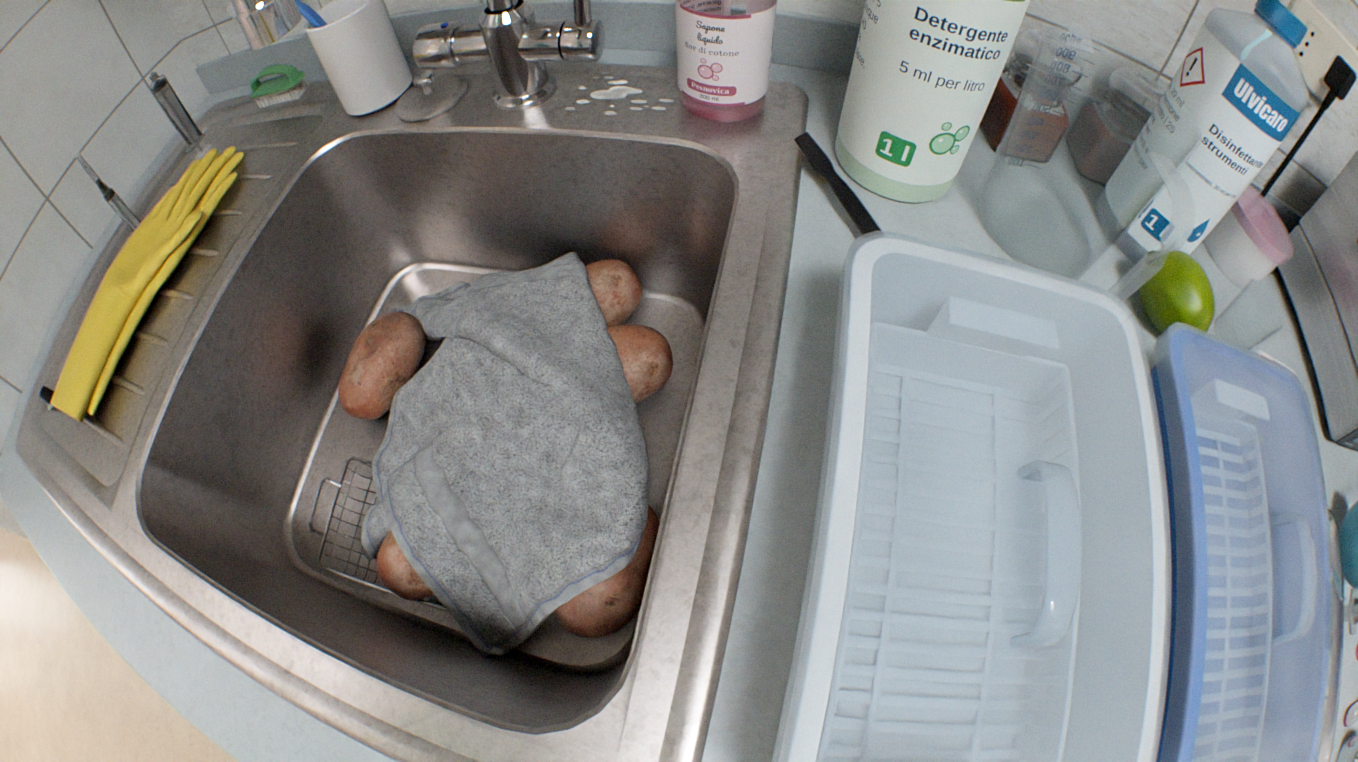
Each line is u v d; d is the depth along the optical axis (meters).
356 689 0.203
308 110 0.416
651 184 0.395
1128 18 0.265
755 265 0.306
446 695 0.215
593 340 0.397
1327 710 0.140
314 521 0.408
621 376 0.389
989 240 0.321
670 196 0.402
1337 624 0.166
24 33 0.143
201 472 0.309
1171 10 0.237
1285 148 0.268
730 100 0.343
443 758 0.191
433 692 0.213
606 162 0.383
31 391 0.279
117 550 0.219
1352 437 0.218
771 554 0.238
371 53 0.345
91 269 0.341
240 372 0.344
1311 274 0.269
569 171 0.397
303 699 0.196
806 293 0.300
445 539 0.343
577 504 0.371
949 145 0.284
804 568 0.235
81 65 0.254
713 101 0.345
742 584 0.232
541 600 0.333
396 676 0.215
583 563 0.340
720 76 0.324
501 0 0.303
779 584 0.232
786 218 0.320
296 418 0.415
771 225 0.318
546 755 0.196
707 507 0.246
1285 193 0.306
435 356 0.409
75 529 0.224
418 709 0.201
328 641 0.224
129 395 0.280
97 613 0.199
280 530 0.396
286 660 0.206
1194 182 0.237
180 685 0.191
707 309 0.476
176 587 0.215
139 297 0.307
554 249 0.481
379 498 0.405
